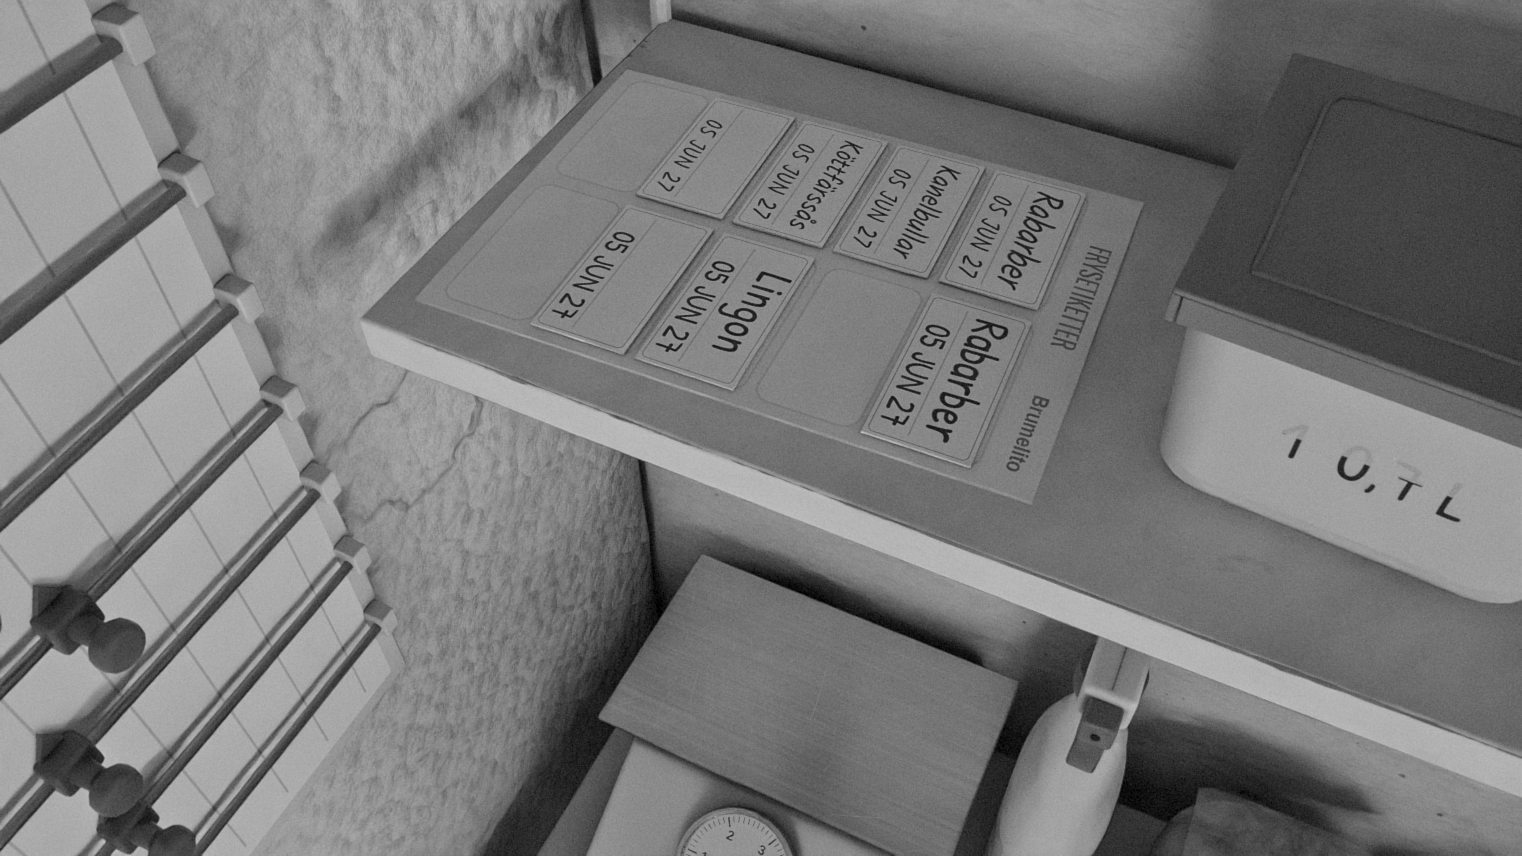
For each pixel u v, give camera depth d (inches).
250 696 17.98
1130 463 14.04
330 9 15.69
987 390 14.67
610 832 28.25
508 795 30.04
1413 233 12.07
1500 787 12.06
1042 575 13.04
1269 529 13.42
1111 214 16.94
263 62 14.97
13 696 13.81
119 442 14.05
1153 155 17.92
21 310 11.93
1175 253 16.48
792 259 16.22
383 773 23.73
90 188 12.54
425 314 15.64
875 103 18.76
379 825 24.32
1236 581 12.97
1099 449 14.18
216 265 14.55
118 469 14.17
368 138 17.32
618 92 18.86
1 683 13.24
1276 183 12.59
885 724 28.21
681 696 28.68
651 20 20.35
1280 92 13.69
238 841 18.91
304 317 17.45
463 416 22.21
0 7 10.98
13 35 11.19
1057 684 29.71
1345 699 12.18
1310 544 13.29
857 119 18.48
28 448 12.90
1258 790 28.95
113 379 13.66
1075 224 16.79
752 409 14.51
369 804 23.63
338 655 19.81
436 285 15.93
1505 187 12.58
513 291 15.86
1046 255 16.30
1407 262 11.78
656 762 28.37
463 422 22.28
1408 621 12.64
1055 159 17.84
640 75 19.17
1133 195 17.30
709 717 28.32
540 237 16.57
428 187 18.95
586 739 33.91
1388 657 12.36
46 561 13.62
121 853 16.43
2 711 13.73
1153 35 17.17
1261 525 13.46
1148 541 13.32
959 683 28.92
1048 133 18.27
